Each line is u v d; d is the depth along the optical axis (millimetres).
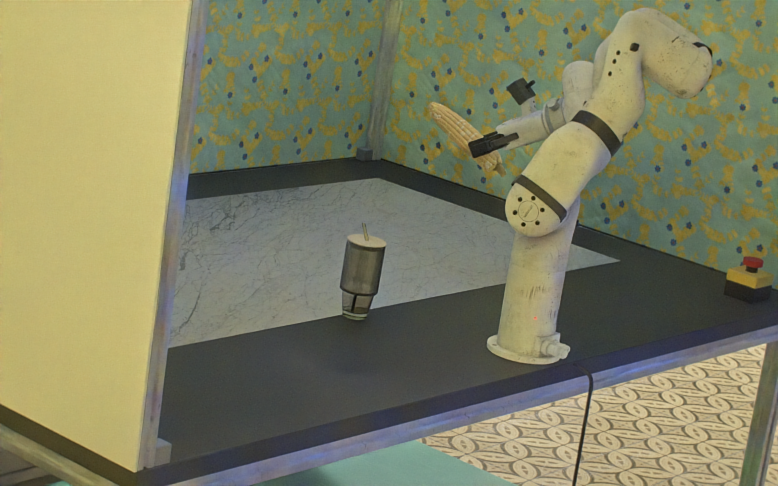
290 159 4459
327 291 3538
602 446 5502
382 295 3564
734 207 4047
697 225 4109
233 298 3414
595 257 4054
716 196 4072
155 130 2510
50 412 2705
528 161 4375
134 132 2536
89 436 2656
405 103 4588
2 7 2682
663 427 5734
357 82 4561
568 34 4270
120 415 2611
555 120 3652
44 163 2659
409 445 4620
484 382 3176
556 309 3320
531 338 3309
